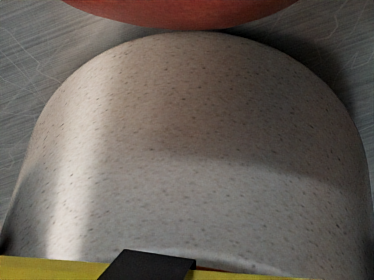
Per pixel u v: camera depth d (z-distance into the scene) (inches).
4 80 9.84
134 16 6.39
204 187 7.27
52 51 9.62
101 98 8.48
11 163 10.39
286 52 9.47
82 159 7.85
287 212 7.33
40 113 10.03
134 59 8.78
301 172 7.81
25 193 8.17
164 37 8.96
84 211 7.27
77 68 9.71
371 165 10.12
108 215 7.12
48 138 8.59
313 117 8.54
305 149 8.08
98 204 7.27
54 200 7.61
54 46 9.59
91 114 8.34
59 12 9.39
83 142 8.05
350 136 8.98
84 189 7.50
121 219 7.05
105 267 5.91
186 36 8.93
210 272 5.98
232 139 7.78
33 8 9.38
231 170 7.47
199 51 8.72
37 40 9.57
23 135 10.19
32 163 8.54
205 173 7.40
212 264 6.75
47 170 8.09
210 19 6.36
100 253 6.82
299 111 8.46
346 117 9.15
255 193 7.34
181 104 8.09
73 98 8.81
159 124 7.90
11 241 7.71
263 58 8.83
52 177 7.93
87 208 7.28
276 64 8.84
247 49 8.86
